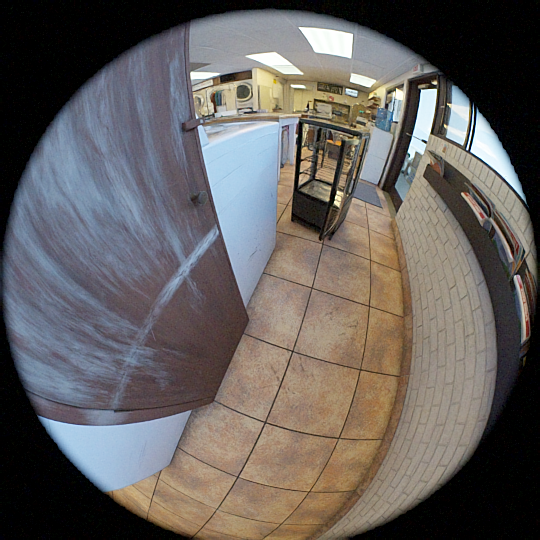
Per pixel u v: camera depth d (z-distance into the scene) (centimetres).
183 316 36.5
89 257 12.1
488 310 23.2
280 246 133.8
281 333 97.0
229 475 46.9
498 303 15.7
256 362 87.9
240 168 46.6
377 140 153.3
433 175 63.8
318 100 323.4
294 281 116.2
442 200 63.7
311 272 120.2
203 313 45.7
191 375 46.0
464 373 26.8
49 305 6.3
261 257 102.4
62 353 7.5
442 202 64.0
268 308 105.8
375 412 65.8
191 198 27.4
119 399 17.3
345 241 137.9
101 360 14.8
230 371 84.8
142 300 23.3
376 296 108.5
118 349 18.6
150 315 25.8
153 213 20.7
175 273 30.4
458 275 49.4
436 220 73.2
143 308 23.8
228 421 68.5
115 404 16.0
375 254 130.4
